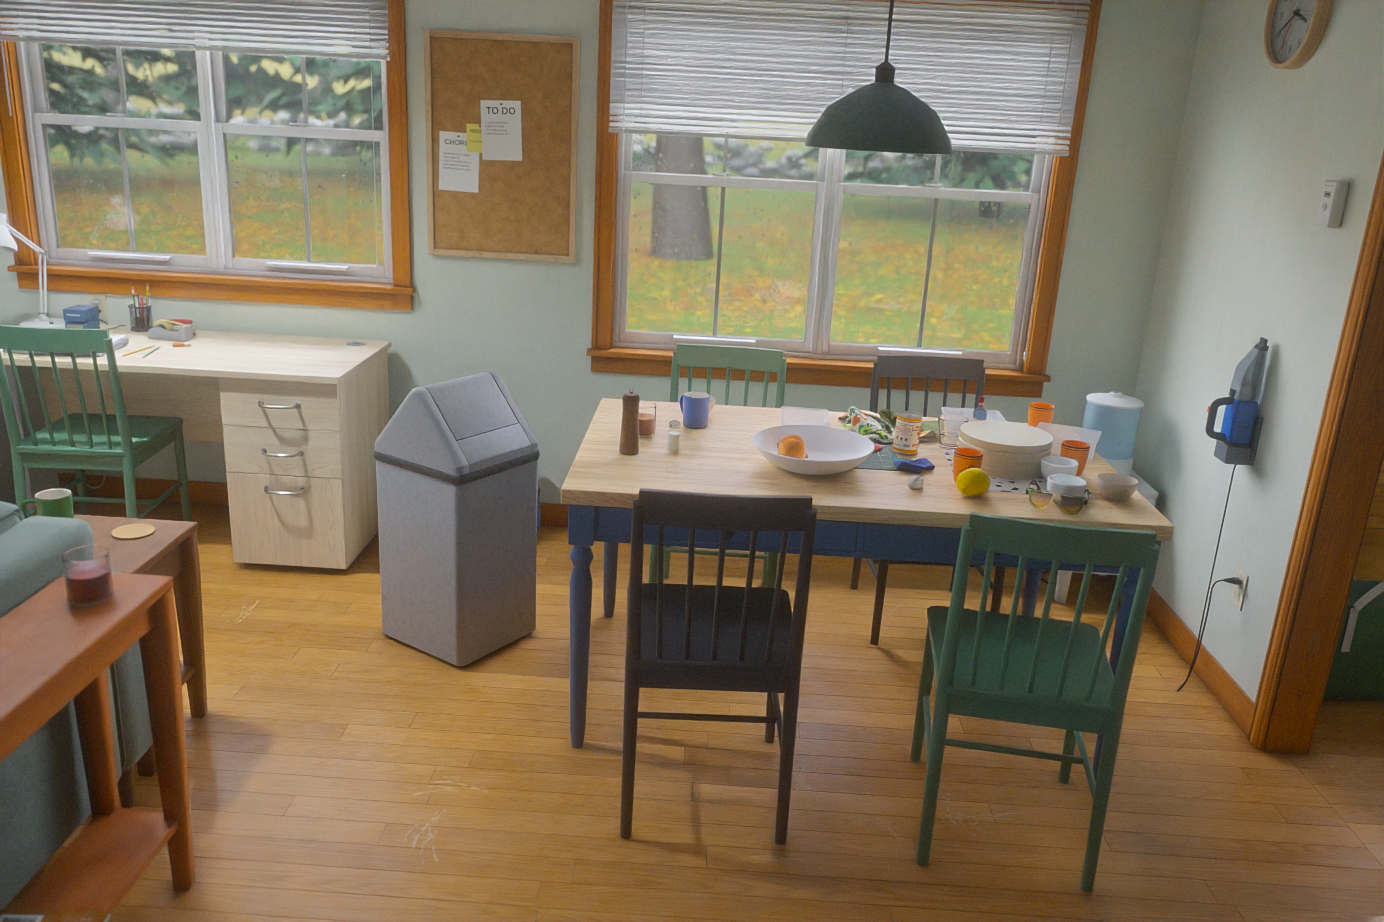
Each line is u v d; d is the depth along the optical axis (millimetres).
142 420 4086
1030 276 4173
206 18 3924
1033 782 2921
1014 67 3864
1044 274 4113
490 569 3340
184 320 4173
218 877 2416
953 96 3898
